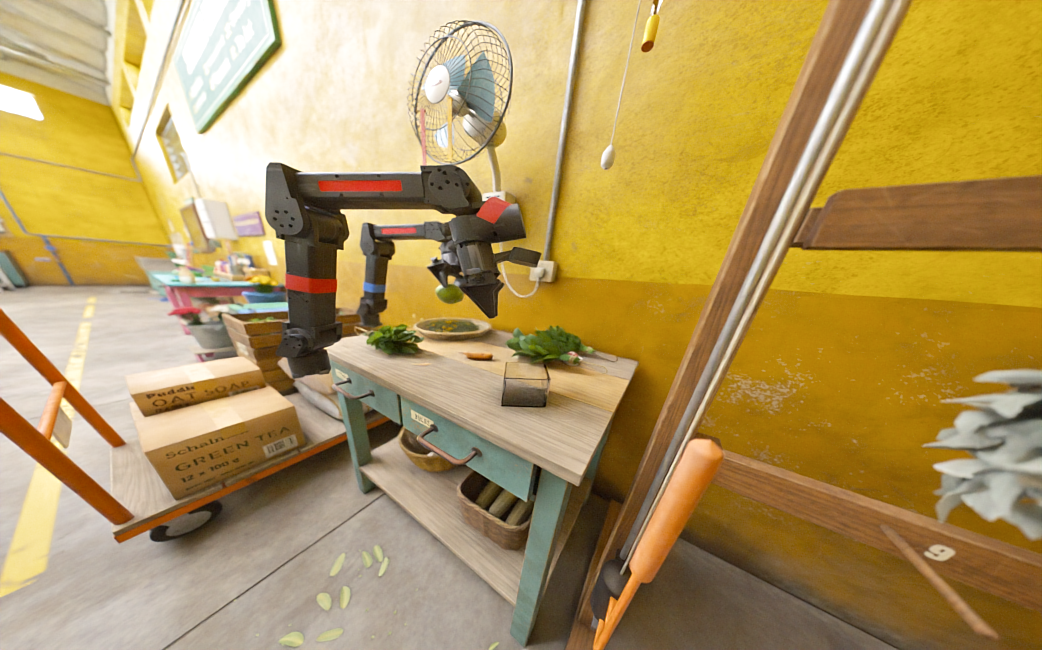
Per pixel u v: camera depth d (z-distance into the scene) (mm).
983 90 357
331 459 1022
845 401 520
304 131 1327
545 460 303
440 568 677
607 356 734
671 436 338
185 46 1792
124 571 621
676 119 538
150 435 641
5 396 1268
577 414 405
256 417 747
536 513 389
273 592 603
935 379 450
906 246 186
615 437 835
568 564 710
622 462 848
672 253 608
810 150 191
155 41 2197
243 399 832
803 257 495
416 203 349
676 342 658
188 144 2532
